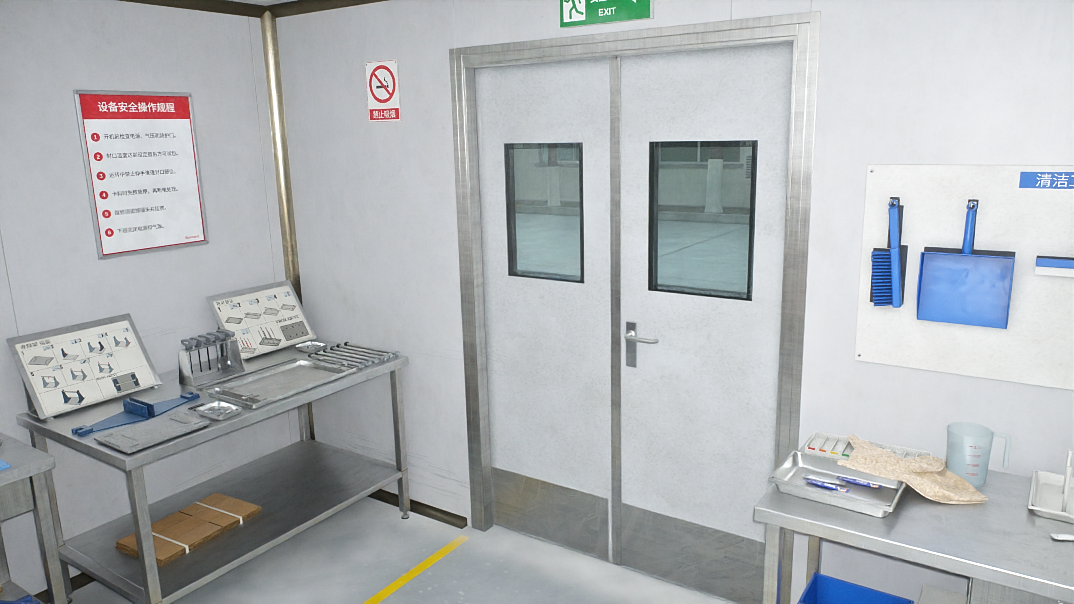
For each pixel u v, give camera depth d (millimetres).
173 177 3321
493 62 2967
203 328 3519
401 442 3537
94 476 3171
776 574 2066
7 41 2757
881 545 1866
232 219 3588
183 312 3429
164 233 3312
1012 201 2096
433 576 3149
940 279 2216
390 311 3563
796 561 2666
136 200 3197
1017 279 2124
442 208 3264
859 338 2393
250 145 3629
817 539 2487
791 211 2439
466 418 3422
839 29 2265
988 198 2126
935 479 2148
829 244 2399
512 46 2905
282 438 3956
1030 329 2130
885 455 2232
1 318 2829
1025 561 1753
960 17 2090
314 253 3787
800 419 2560
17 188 2830
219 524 3060
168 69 3261
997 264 2137
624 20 2606
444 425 3508
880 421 2415
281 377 3209
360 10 3309
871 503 1947
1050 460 2173
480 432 3384
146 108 3194
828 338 2456
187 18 3309
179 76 3305
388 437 3741
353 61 3390
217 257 3543
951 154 2165
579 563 3218
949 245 2203
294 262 3877
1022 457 2211
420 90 3207
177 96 3300
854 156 2309
